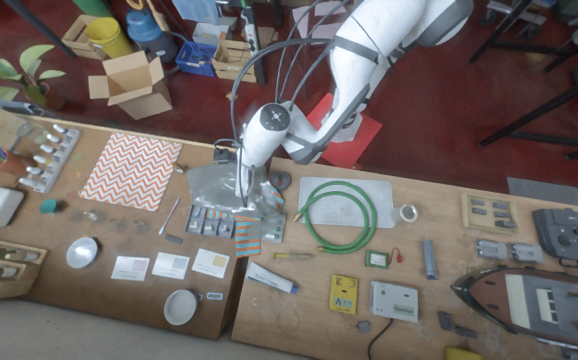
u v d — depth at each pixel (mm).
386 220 750
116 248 704
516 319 537
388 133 1776
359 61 423
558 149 1729
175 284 670
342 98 470
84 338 518
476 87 1928
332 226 747
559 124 1804
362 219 751
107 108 1857
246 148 531
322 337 642
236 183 645
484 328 649
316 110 1125
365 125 1095
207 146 825
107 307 650
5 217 711
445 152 1720
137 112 1753
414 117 1826
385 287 645
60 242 711
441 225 748
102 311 646
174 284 670
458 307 667
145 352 507
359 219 751
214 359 532
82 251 698
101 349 488
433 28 427
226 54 2002
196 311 646
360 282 690
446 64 2014
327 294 679
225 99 1887
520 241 730
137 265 687
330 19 1257
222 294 661
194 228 722
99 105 1867
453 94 1903
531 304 518
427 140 1755
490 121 1813
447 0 401
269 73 1980
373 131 1084
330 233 739
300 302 671
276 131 458
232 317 783
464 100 1882
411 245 726
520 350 631
